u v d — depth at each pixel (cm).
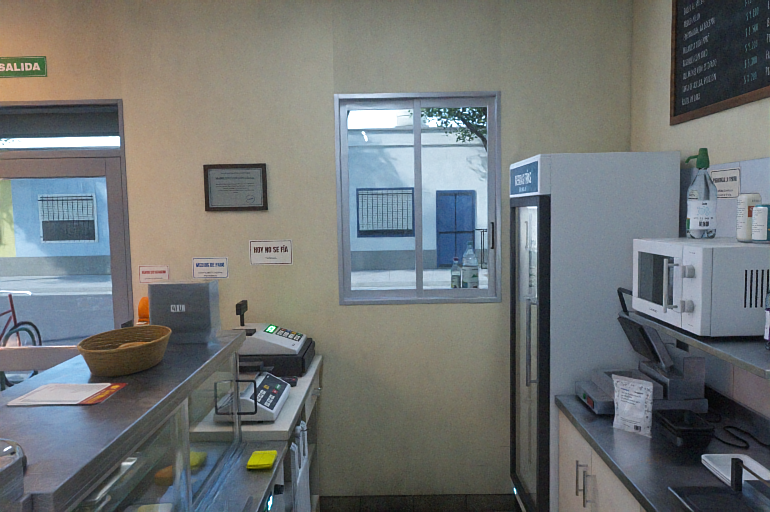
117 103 310.6
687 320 176.7
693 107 243.9
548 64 307.1
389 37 306.7
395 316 318.5
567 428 240.1
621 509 184.3
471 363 320.2
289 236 315.6
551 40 306.1
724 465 176.8
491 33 306.1
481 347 319.4
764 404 201.0
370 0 305.3
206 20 306.9
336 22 306.4
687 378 222.8
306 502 244.1
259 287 317.9
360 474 325.8
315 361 306.6
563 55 306.7
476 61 307.3
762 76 198.6
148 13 306.9
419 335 319.2
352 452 324.8
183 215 315.2
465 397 321.7
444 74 308.0
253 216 314.9
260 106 310.2
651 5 282.4
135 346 150.5
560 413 249.8
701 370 222.5
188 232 315.9
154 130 311.7
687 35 247.7
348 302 317.7
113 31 307.8
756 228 173.8
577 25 305.4
